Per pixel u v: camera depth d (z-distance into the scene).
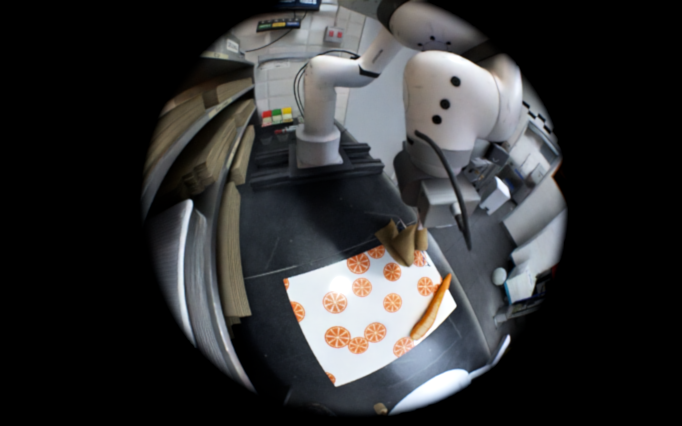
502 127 0.059
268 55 0.333
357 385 0.107
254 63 0.327
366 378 0.120
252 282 0.204
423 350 0.161
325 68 0.194
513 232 1.619
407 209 0.396
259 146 0.475
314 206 0.347
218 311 0.079
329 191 0.386
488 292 1.031
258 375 0.077
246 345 0.116
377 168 0.443
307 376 0.109
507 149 1.482
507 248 1.551
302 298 0.212
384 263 0.286
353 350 0.162
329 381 0.109
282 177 0.338
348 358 0.149
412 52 0.606
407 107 0.101
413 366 0.136
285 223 0.302
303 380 0.100
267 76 0.435
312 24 0.278
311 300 0.214
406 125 0.120
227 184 0.260
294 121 0.666
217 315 0.074
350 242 0.305
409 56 0.637
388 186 0.442
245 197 0.319
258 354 0.113
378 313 0.216
